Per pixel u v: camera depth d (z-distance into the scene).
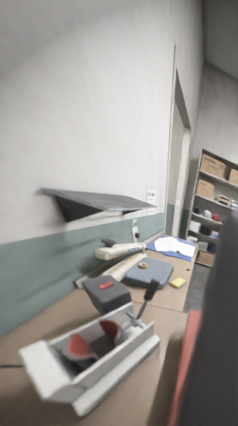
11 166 0.288
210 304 0.149
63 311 0.452
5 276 0.325
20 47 0.259
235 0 0.940
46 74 0.303
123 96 0.523
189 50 0.987
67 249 0.463
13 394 0.278
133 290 0.638
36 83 0.292
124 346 0.302
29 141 0.305
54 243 0.416
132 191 0.750
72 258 0.491
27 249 0.353
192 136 1.735
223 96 1.570
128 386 0.346
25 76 0.275
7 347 0.334
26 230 0.341
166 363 0.420
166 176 1.202
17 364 0.316
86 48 0.364
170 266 0.847
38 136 0.317
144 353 0.375
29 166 0.315
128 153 0.636
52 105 0.327
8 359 0.318
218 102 1.602
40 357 0.225
